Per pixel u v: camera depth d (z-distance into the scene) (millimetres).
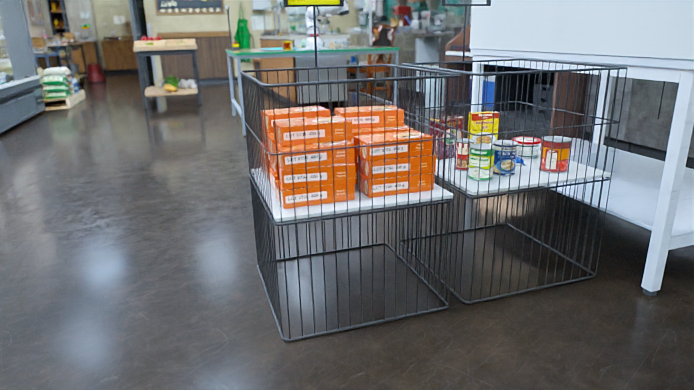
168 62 9705
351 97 7288
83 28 13344
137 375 1399
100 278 1973
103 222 2577
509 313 1667
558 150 1748
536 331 1563
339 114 1718
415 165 1575
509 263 2023
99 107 6940
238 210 2709
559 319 1624
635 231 2306
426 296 1788
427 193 1592
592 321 1607
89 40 13195
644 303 1701
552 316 1642
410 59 7037
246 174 3403
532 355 1448
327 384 1350
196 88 7133
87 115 6237
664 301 1710
